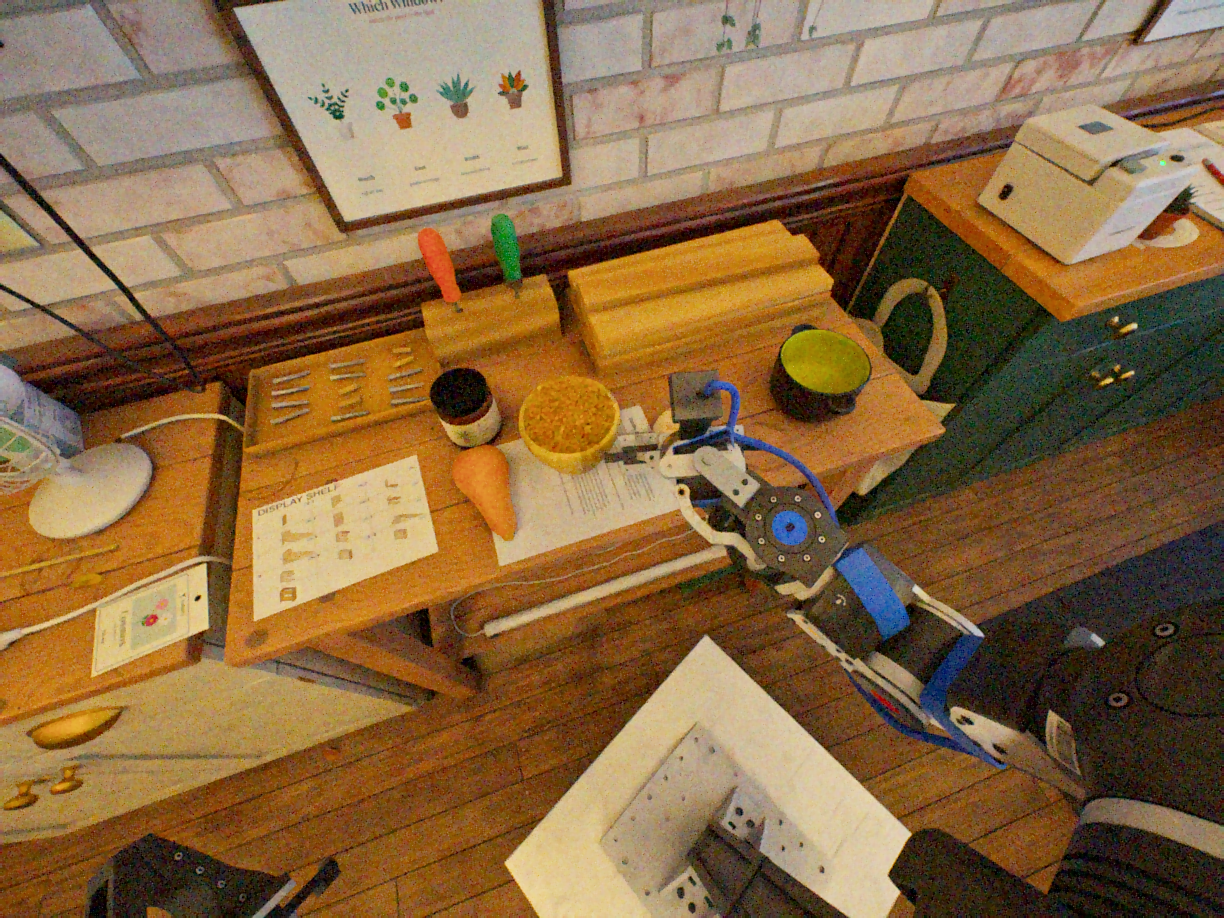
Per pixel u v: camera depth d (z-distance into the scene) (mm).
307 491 635
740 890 428
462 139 613
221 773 1051
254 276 673
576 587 1179
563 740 1182
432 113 581
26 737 587
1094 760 178
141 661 528
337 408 703
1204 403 1550
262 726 893
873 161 835
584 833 712
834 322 771
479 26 531
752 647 1282
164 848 262
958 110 824
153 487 645
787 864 679
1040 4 721
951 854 192
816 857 683
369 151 592
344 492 632
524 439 572
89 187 540
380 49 520
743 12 606
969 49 739
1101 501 1474
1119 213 637
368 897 1038
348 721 1073
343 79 530
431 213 668
